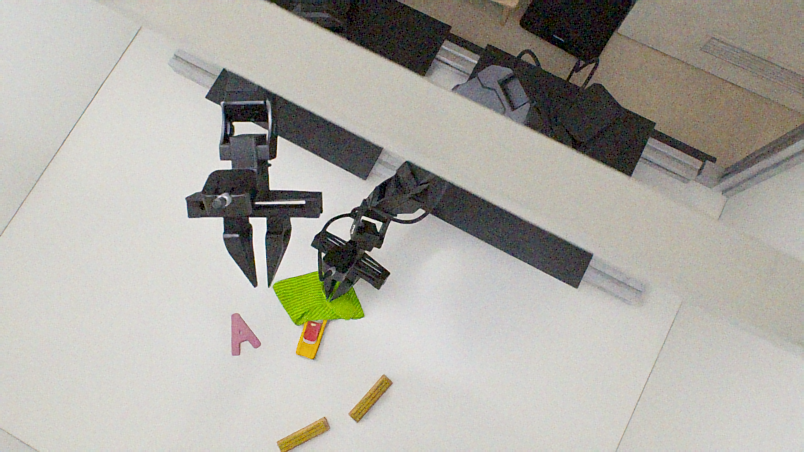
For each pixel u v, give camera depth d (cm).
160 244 121.1
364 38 123.4
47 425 114.3
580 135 113.5
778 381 74.8
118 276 119.9
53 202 123.3
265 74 28.2
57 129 122.6
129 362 116.4
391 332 116.6
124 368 116.2
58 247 121.4
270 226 67.1
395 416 113.4
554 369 114.6
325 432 113.1
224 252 120.5
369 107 27.7
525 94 77.2
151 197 123.1
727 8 173.3
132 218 122.3
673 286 26.2
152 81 128.4
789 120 199.7
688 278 25.9
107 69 127.7
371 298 118.0
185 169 124.2
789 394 71.5
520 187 26.8
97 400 115.1
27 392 115.7
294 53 28.4
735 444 76.8
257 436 113.2
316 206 66.5
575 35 204.4
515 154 27.1
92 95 127.3
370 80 28.0
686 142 198.8
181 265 120.1
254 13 28.8
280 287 117.4
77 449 113.3
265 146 63.6
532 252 114.6
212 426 113.7
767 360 79.3
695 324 105.9
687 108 201.2
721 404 84.7
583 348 115.3
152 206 122.7
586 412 112.9
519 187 26.8
